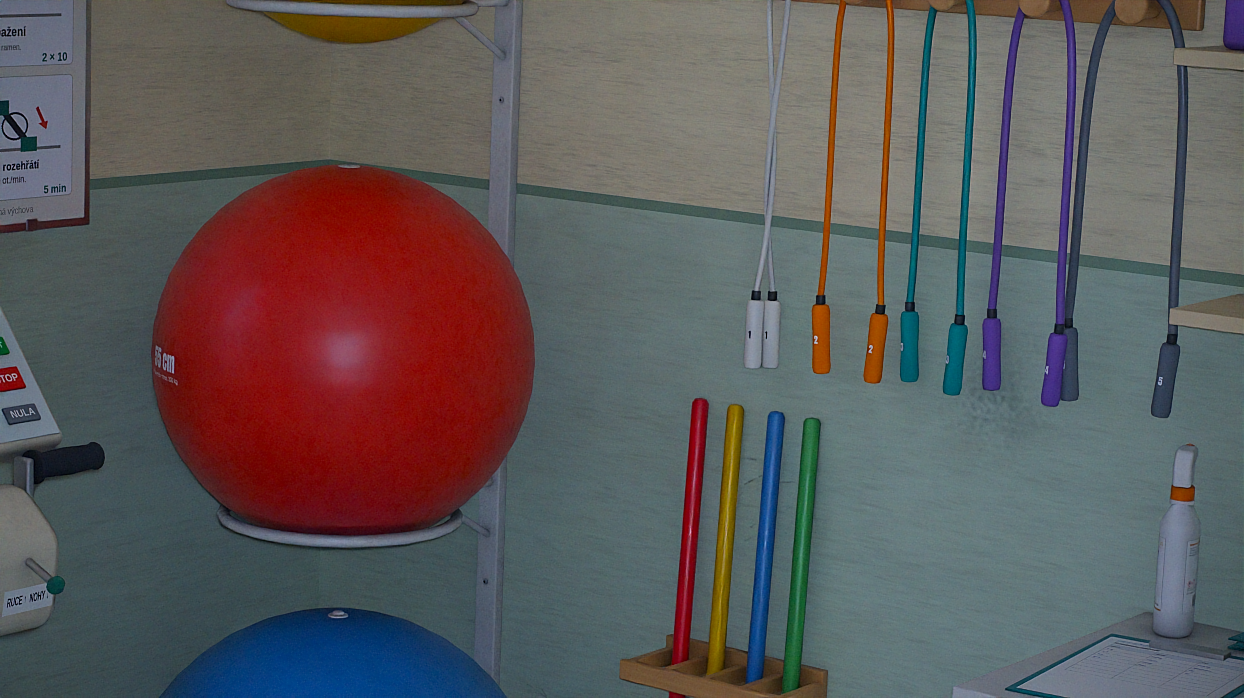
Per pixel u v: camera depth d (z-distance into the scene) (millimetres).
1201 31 3745
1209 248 3772
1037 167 3910
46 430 3517
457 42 4494
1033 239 3926
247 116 4521
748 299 4218
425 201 4105
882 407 4100
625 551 4405
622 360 4369
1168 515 3743
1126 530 3889
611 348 4379
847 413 4136
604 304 4378
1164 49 3779
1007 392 3976
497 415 4087
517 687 4565
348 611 4311
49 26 4166
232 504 4122
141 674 4498
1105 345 3878
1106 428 3890
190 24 4397
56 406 4283
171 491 4497
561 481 4465
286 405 3957
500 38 4414
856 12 4054
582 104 4361
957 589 4058
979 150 3961
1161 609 3750
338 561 4767
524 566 4529
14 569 3365
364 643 4197
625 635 4423
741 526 4270
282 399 3957
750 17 4162
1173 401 3827
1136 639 3728
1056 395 3854
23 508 3411
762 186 4182
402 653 4201
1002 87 3929
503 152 4435
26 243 4195
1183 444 3825
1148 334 3838
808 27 4105
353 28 4036
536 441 4487
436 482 4063
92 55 4249
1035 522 3972
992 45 3931
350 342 3946
